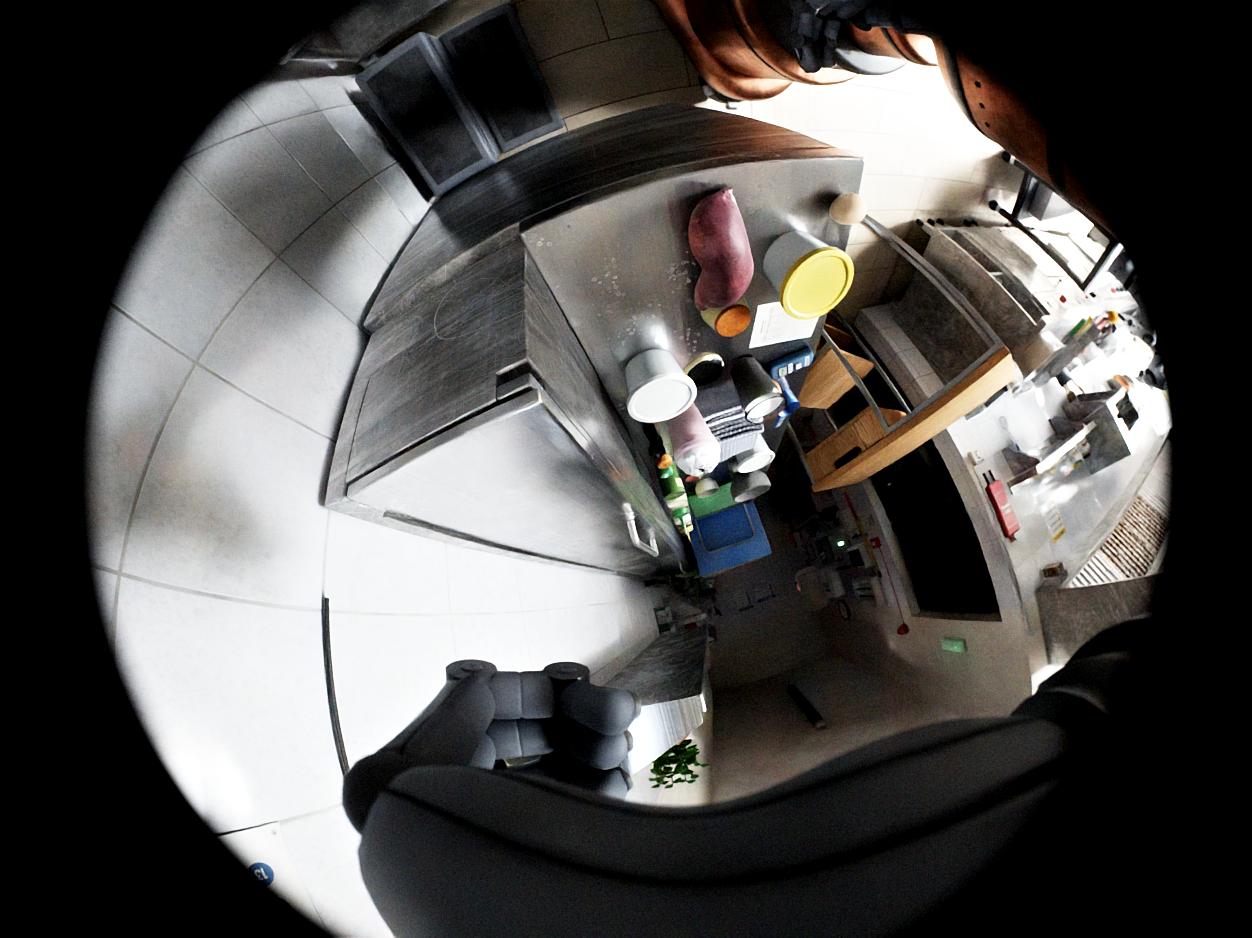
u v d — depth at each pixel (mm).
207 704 66
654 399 487
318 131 191
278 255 194
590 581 1003
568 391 289
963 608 1914
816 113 558
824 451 1289
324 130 203
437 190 525
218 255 112
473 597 459
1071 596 484
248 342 171
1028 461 836
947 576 3090
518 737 58
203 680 73
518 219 286
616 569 1003
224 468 144
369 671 235
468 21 202
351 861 85
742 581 4511
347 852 89
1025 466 861
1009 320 665
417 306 314
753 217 291
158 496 76
